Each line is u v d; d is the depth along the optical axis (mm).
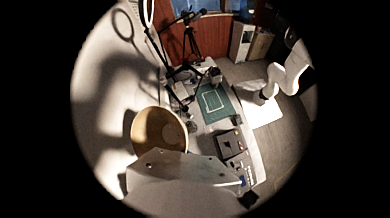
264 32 974
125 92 284
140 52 469
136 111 328
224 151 380
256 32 979
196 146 490
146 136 234
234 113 535
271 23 955
